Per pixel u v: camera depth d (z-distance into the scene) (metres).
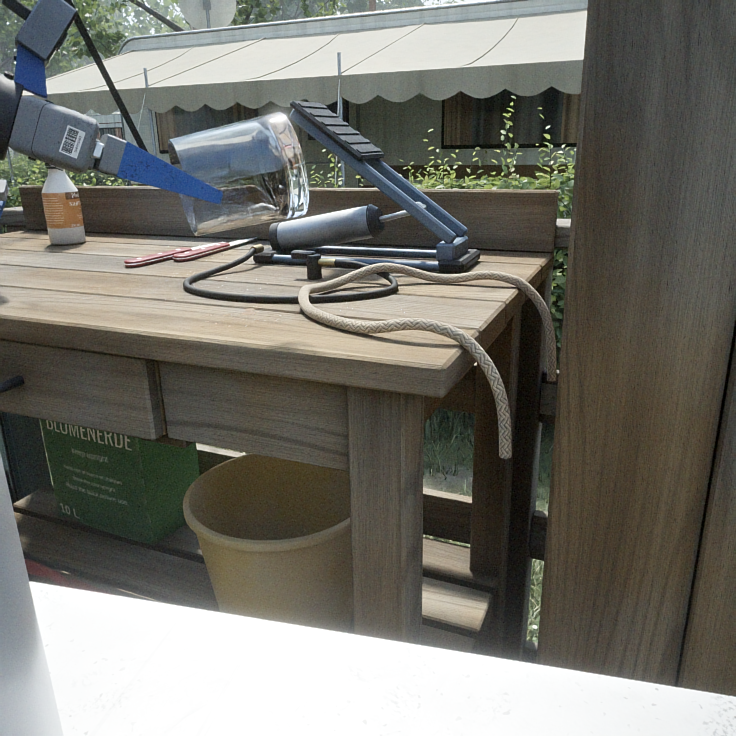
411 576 0.632
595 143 0.438
